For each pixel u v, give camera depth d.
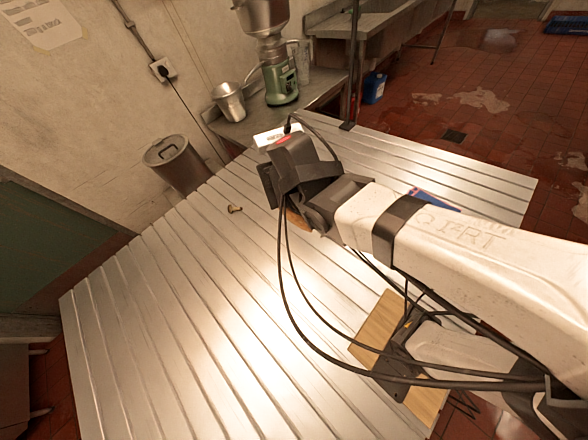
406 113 2.133
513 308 0.092
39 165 0.943
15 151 0.866
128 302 0.603
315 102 1.316
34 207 1.105
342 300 0.492
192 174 1.164
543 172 1.440
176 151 1.266
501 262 0.097
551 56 2.228
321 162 0.236
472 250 0.108
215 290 0.571
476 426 0.838
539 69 2.133
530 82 2.038
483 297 0.105
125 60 0.966
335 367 0.421
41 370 1.329
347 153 0.787
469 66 2.424
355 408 0.388
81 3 0.787
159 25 0.986
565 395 0.092
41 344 1.386
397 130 2.006
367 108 2.324
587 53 2.137
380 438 0.359
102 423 0.445
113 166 1.162
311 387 0.410
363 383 0.398
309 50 1.732
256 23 0.961
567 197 1.305
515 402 0.130
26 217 1.102
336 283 0.518
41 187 0.988
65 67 0.845
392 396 0.360
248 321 0.507
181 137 1.175
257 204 0.727
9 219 1.057
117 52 0.933
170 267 0.645
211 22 1.131
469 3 3.088
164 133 1.265
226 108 1.240
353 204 0.182
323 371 0.421
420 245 0.126
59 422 1.137
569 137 1.567
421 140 1.862
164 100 1.171
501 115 1.848
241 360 0.461
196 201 0.799
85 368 0.517
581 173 1.379
